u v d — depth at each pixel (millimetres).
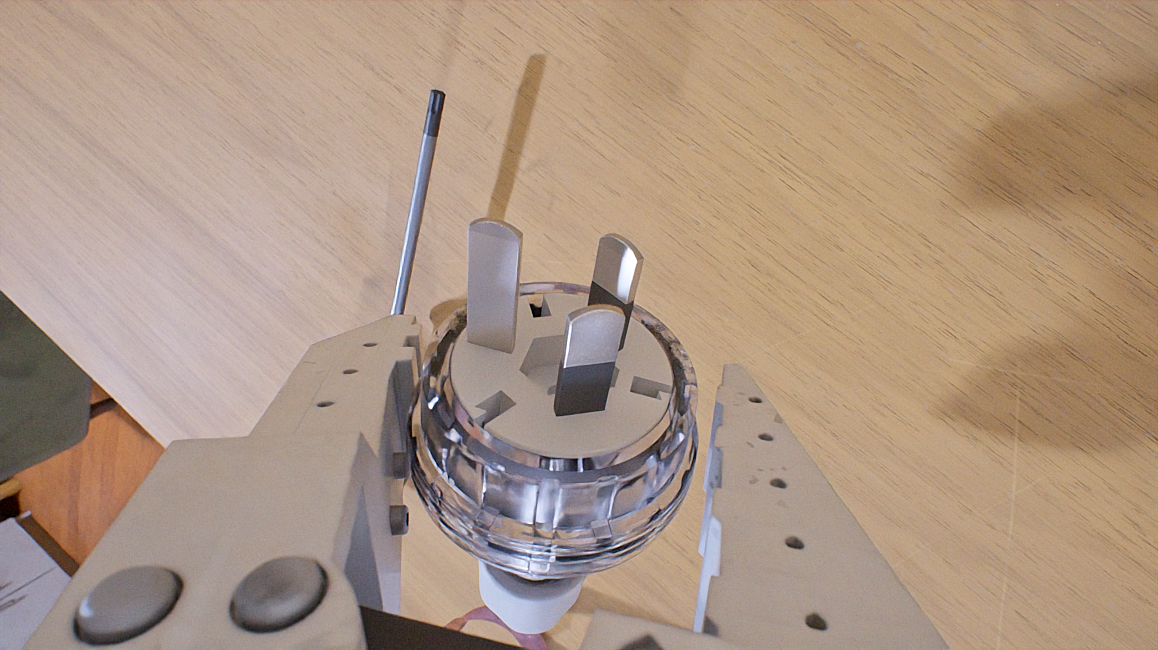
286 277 223
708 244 150
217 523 52
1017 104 115
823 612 58
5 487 2768
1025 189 119
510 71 157
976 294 129
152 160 233
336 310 218
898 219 130
